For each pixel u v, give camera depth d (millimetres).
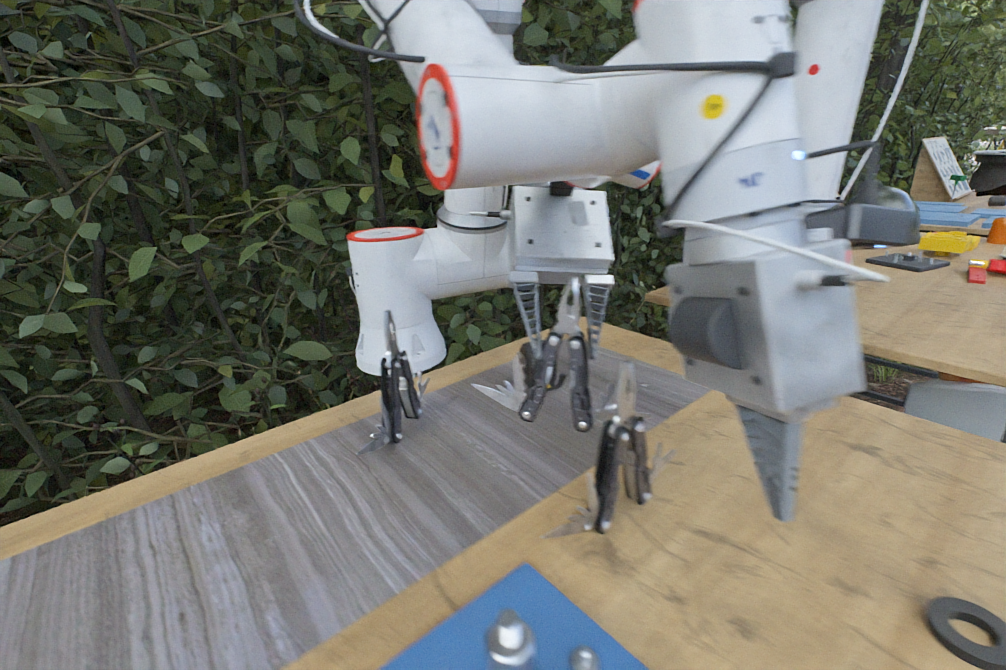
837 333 266
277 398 1048
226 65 1815
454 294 799
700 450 547
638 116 309
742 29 252
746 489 484
